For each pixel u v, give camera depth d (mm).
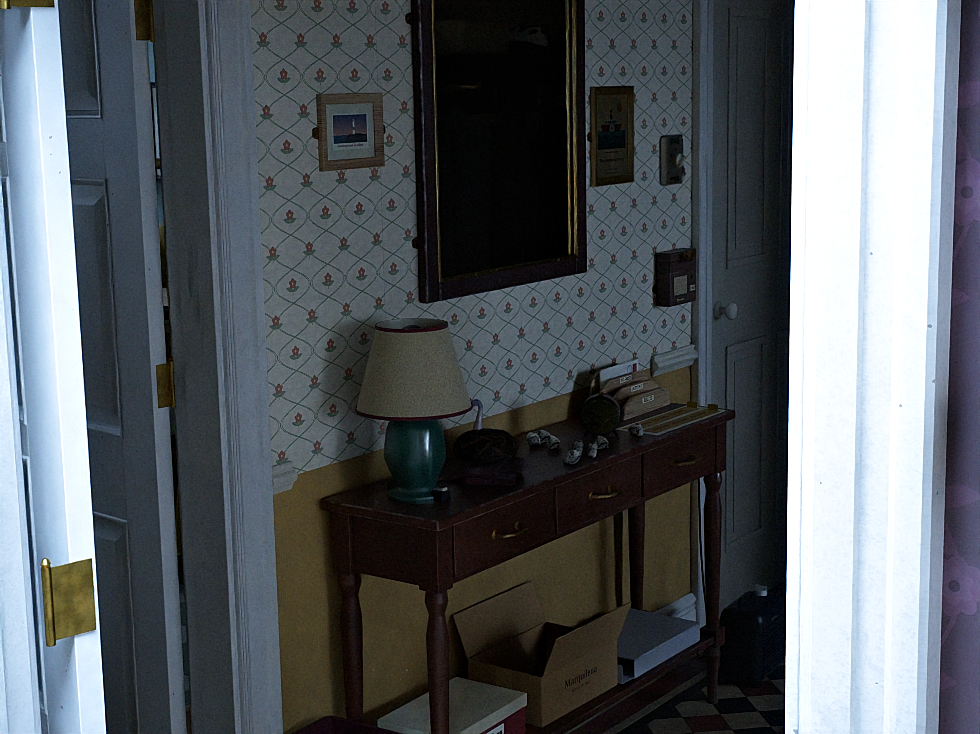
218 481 3247
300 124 3326
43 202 1845
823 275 1064
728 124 4830
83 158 3312
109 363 3376
